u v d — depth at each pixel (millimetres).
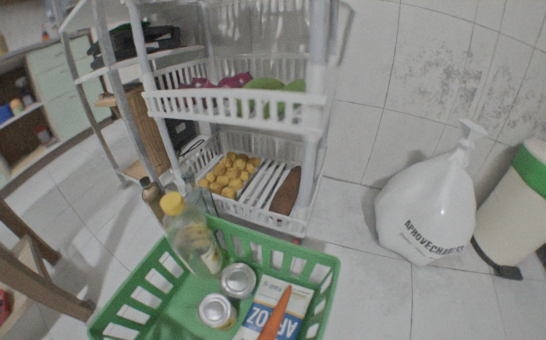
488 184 409
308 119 264
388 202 391
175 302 368
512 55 199
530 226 199
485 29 213
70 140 1119
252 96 273
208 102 312
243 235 364
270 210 460
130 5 246
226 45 563
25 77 739
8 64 530
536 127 229
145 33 406
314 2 169
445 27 273
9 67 581
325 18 179
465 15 226
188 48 514
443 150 453
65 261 414
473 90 316
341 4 365
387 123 503
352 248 470
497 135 326
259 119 293
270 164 802
